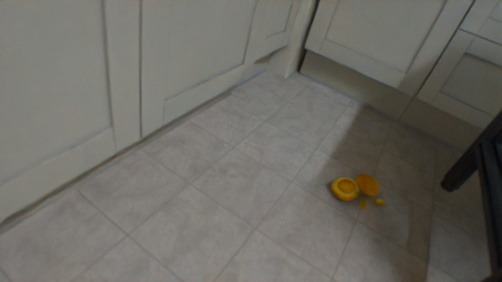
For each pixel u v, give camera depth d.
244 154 0.864
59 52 0.412
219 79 0.852
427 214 0.818
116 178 0.699
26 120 0.419
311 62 1.333
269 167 0.842
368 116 1.211
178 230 0.627
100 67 0.489
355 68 1.172
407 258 0.683
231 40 0.814
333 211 0.759
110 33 0.463
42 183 0.490
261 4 0.837
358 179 0.831
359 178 0.831
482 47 0.902
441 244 0.738
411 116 1.191
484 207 0.608
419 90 1.090
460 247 0.742
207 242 0.619
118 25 0.468
